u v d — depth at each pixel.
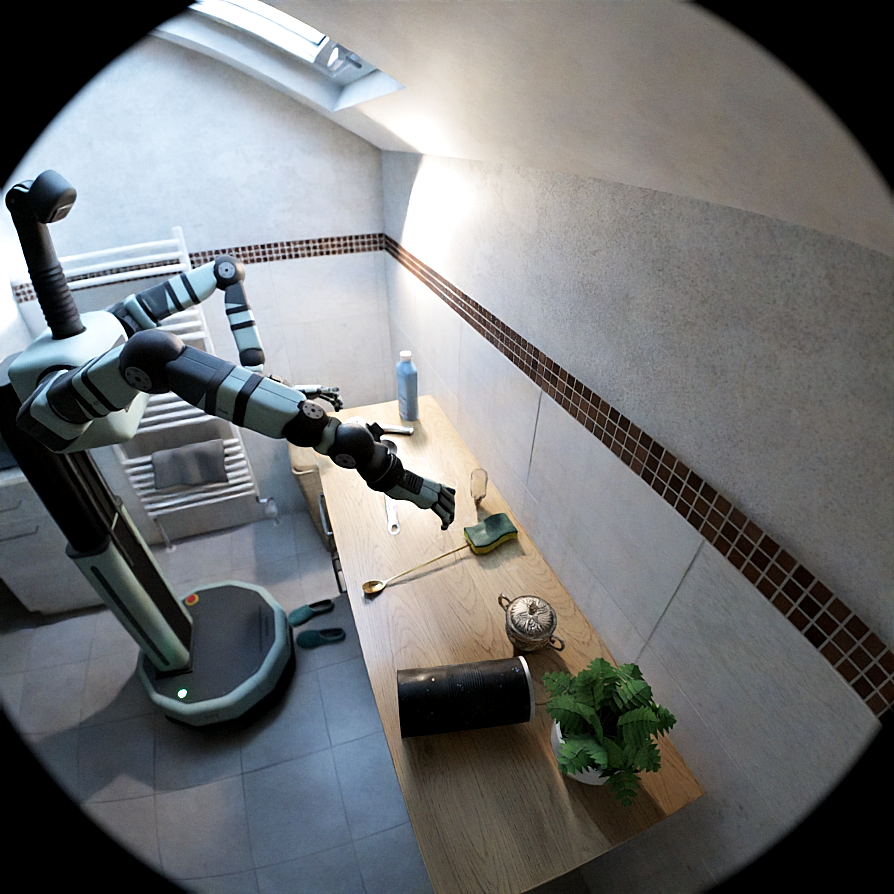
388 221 1.611
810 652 0.415
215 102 1.253
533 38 0.322
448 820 0.579
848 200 0.266
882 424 0.326
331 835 1.202
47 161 1.140
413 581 0.915
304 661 1.663
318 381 1.938
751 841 0.503
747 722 0.508
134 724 1.422
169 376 0.569
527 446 0.936
